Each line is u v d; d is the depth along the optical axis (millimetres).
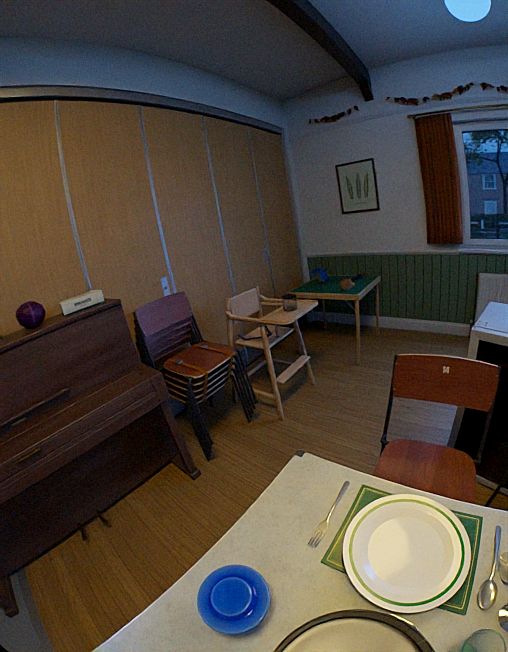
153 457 1500
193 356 1639
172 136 1797
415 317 2810
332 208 2983
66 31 870
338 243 3108
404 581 318
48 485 983
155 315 1623
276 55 1765
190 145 1942
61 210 1287
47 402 1013
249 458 1602
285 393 2229
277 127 2769
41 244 1226
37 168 1117
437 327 2661
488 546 317
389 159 2357
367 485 557
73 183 1311
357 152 2531
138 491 1407
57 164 1205
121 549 1019
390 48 1607
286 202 3074
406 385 961
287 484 611
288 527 496
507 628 157
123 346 1329
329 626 279
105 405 1035
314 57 1827
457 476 739
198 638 279
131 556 985
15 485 698
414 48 1548
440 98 1743
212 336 2364
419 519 426
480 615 207
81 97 1191
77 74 1091
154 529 1149
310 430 1755
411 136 2118
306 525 493
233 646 265
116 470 1299
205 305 2272
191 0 972
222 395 2353
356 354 2626
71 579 809
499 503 865
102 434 1020
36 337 970
